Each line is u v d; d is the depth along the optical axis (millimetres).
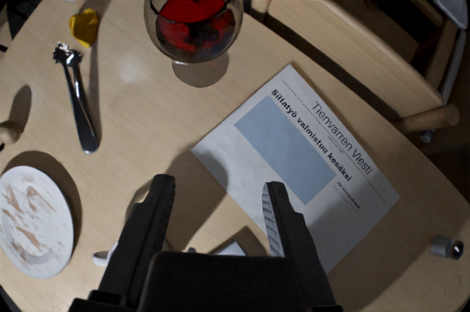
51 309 462
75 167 482
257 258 71
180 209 489
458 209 517
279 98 501
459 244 428
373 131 514
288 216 149
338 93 514
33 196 468
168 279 61
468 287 512
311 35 507
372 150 512
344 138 503
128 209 484
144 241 122
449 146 577
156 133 493
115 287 96
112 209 482
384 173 511
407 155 515
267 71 509
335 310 94
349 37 441
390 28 725
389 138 515
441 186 517
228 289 61
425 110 458
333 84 514
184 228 487
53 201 463
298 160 497
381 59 433
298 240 132
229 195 494
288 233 136
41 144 480
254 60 509
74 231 476
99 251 433
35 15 491
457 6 541
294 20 499
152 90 496
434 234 511
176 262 67
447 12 529
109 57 495
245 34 510
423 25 1332
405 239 507
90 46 494
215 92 502
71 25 476
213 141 491
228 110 502
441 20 568
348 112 513
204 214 490
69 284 469
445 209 515
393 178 511
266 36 512
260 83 507
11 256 447
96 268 474
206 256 70
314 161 499
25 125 480
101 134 488
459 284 510
